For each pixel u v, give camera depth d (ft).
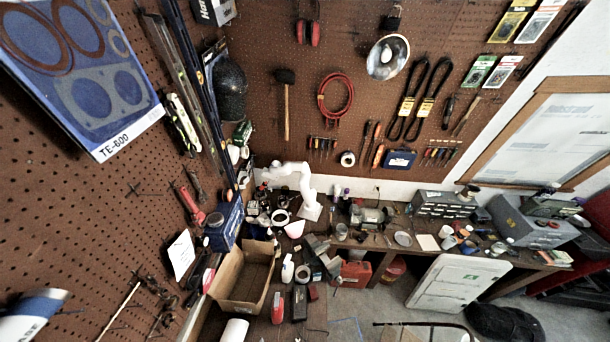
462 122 5.179
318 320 4.545
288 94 4.850
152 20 2.353
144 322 2.767
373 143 5.569
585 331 8.449
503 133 5.626
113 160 2.111
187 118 2.884
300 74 4.578
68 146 1.798
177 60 2.713
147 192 2.497
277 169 5.154
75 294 1.976
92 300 2.115
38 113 1.647
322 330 4.404
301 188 5.233
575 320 8.642
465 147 5.849
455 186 6.952
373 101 4.951
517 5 3.948
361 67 4.493
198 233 3.621
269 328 4.379
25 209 1.628
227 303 4.162
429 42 4.268
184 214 3.182
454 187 6.983
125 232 2.300
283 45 4.264
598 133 5.830
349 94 4.840
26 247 1.654
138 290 2.580
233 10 3.826
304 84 4.705
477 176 6.714
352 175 6.516
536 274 6.813
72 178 1.833
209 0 3.129
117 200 2.179
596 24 4.374
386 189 7.059
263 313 4.533
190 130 2.987
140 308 2.660
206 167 3.664
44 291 1.647
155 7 2.593
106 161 2.054
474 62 4.526
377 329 7.382
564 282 7.562
